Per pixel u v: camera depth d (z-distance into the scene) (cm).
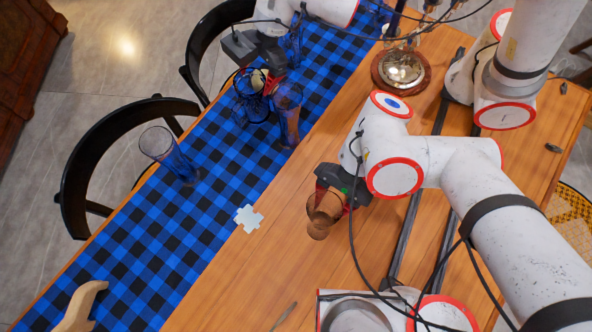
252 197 85.4
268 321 74.9
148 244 81.7
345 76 98.2
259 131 92.3
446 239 78.5
